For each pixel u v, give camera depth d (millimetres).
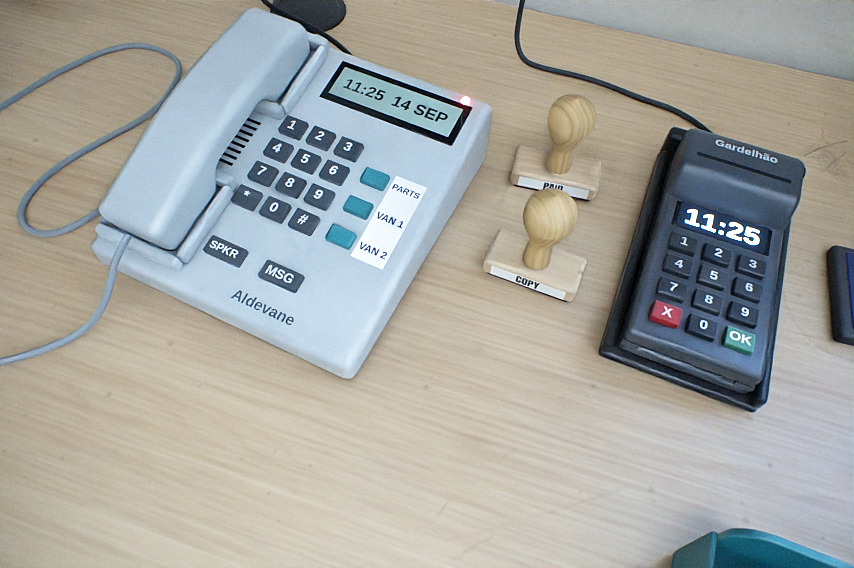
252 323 374
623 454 360
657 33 581
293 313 374
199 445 355
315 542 329
